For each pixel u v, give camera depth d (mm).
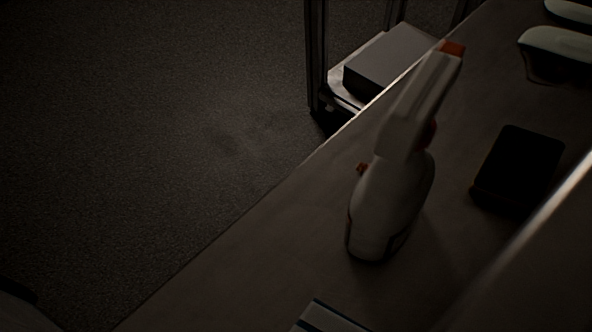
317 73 1546
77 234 1573
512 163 618
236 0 2011
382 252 562
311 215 625
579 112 687
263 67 1857
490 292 153
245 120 1754
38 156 1702
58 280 1508
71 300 1480
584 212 164
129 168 1676
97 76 1851
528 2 779
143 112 1776
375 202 484
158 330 566
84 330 1441
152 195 1630
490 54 735
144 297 1481
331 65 1856
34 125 1759
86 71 1862
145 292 1487
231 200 1617
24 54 1904
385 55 1557
